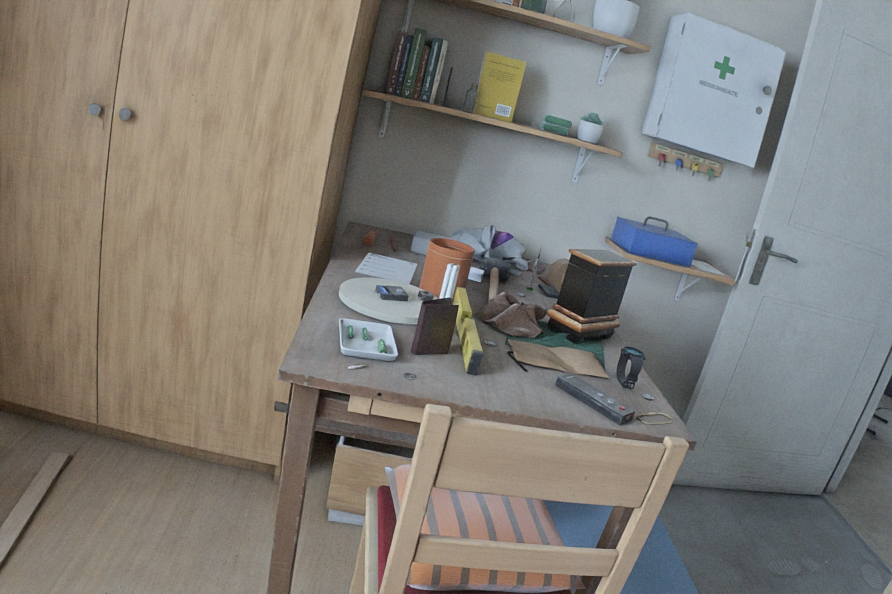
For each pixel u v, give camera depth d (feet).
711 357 7.459
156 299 5.516
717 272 7.129
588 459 2.762
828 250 7.088
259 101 5.010
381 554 3.554
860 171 6.777
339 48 4.909
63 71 4.800
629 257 6.805
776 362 7.546
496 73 6.433
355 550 5.637
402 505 2.758
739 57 6.399
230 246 5.396
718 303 7.899
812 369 7.645
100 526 4.983
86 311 5.516
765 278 7.132
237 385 5.833
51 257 5.327
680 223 7.522
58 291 5.437
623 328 7.940
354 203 7.257
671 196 7.406
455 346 4.427
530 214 7.401
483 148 7.124
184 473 6.026
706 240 7.610
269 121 5.069
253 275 5.493
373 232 6.597
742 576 6.367
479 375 4.059
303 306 5.650
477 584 3.270
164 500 5.563
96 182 5.135
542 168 7.230
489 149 7.131
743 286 7.140
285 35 4.848
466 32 6.690
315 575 5.200
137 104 4.945
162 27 4.752
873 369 7.767
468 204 7.328
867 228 7.038
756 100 6.563
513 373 4.211
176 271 5.442
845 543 7.321
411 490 2.708
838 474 8.533
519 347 4.641
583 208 7.407
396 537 2.795
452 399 3.657
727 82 6.488
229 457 6.318
